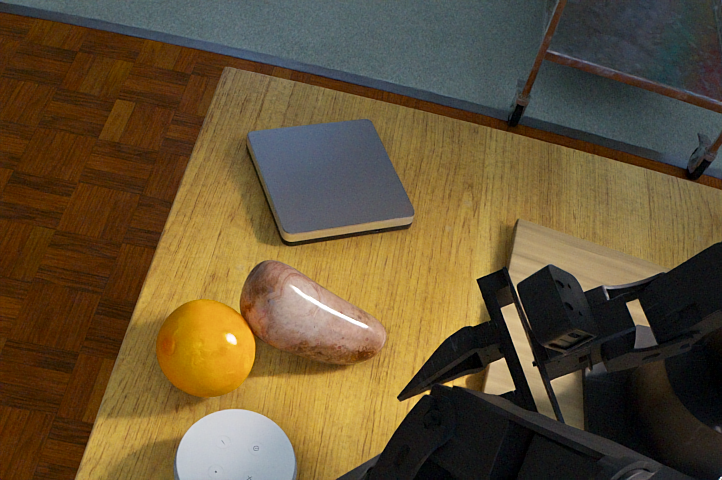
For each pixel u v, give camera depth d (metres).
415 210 0.791
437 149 0.837
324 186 0.759
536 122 2.039
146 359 0.665
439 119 0.860
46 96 1.799
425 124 0.852
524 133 2.014
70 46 1.888
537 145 0.869
